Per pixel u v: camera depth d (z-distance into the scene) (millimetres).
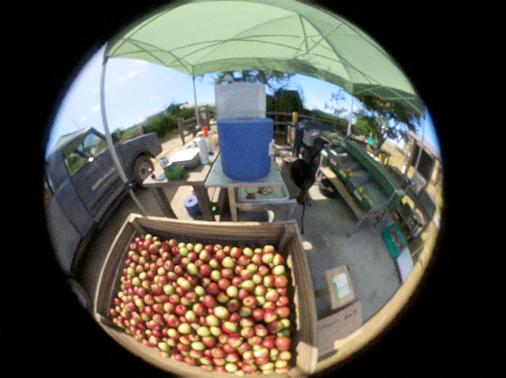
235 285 481
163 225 712
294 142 2865
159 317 252
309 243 1239
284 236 634
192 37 552
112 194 1272
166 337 179
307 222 1491
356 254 952
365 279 639
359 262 852
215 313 338
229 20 383
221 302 405
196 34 516
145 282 401
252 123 304
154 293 381
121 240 539
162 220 677
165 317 276
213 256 648
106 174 1129
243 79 404
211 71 1503
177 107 8708
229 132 328
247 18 375
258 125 312
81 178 597
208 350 168
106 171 1126
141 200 1953
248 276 497
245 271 520
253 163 378
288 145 3951
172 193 2107
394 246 666
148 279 451
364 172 1348
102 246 960
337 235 1248
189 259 595
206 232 718
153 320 233
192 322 304
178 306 348
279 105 4212
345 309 370
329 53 769
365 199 928
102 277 239
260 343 210
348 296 221
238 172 399
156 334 158
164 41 413
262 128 322
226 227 673
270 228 673
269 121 327
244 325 302
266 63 1422
